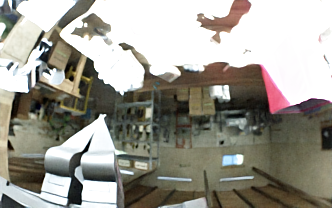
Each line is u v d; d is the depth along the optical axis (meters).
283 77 0.372
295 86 0.305
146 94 2.570
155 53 0.536
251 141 4.686
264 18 0.271
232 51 0.485
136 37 0.428
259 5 0.230
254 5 0.237
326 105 1.199
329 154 1.206
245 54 0.456
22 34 0.301
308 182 1.717
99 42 0.425
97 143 0.075
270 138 4.461
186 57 0.564
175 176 5.133
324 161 1.328
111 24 0.344
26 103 0.745
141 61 0.597
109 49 0.402
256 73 0.641
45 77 0.724
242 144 4.766
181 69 0.677
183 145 4.721
